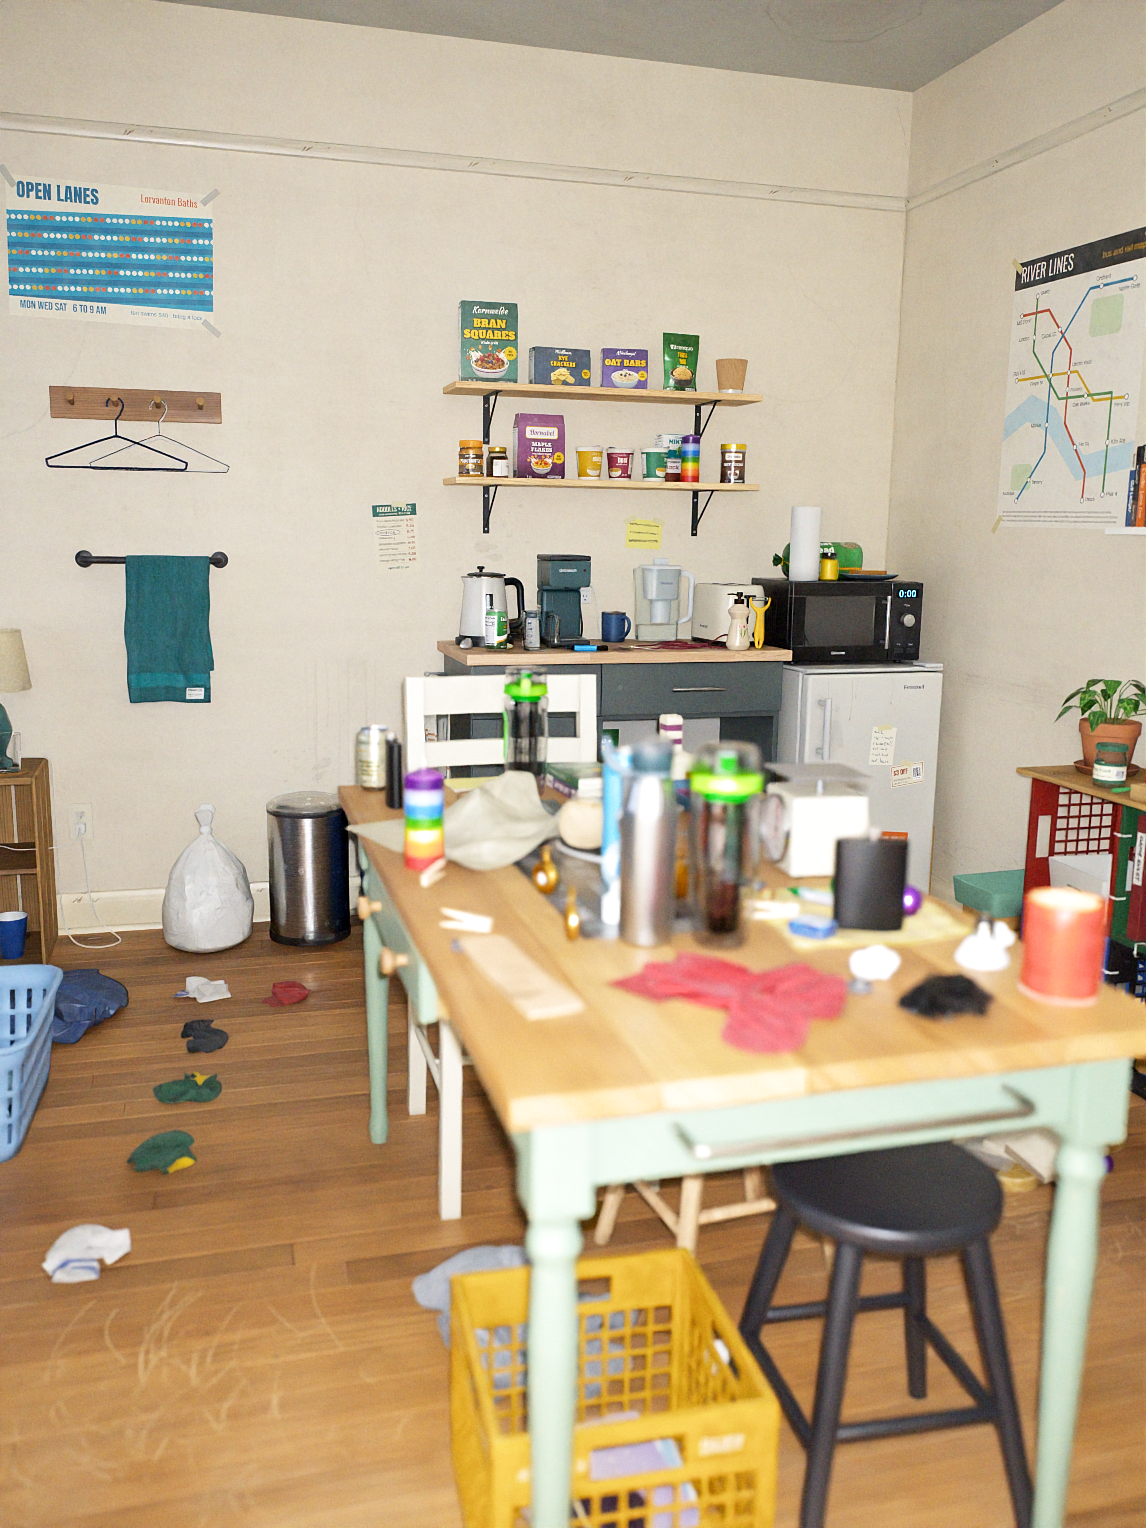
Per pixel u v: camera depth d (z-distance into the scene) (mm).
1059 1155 1450
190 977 3443
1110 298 3387
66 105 3594
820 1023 1359
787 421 4349
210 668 3875
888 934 1659
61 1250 2203
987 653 3978
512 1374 1734
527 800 2321
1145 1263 2243
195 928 3735
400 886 1857
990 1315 1569
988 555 3955
